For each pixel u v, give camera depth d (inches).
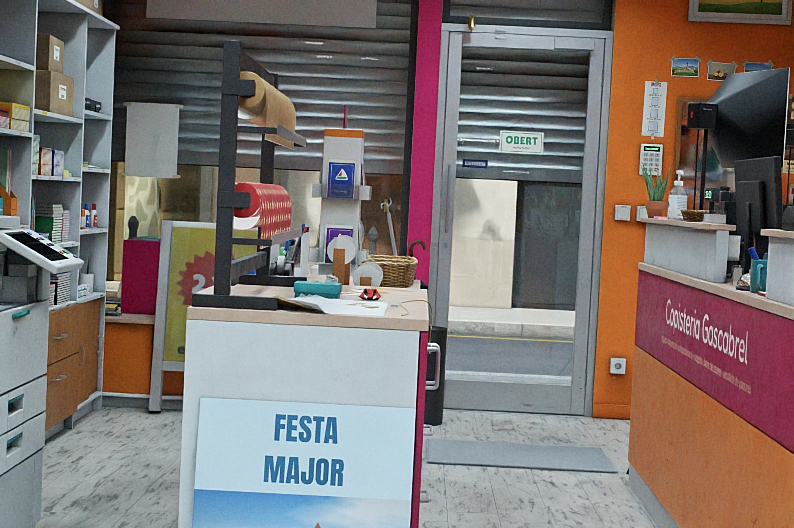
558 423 276.26
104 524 176.89
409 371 118.25
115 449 226.97
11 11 209.12
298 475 117.85
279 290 143.81
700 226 170.43
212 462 118.05
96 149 262.91
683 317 179.17
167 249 266.37
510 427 268.49
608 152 283.15
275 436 118.20
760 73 229.76
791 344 127.13
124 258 278.29
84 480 202.32
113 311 278.41
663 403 190.38
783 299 133.48
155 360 264.19
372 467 117.83
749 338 143.22
